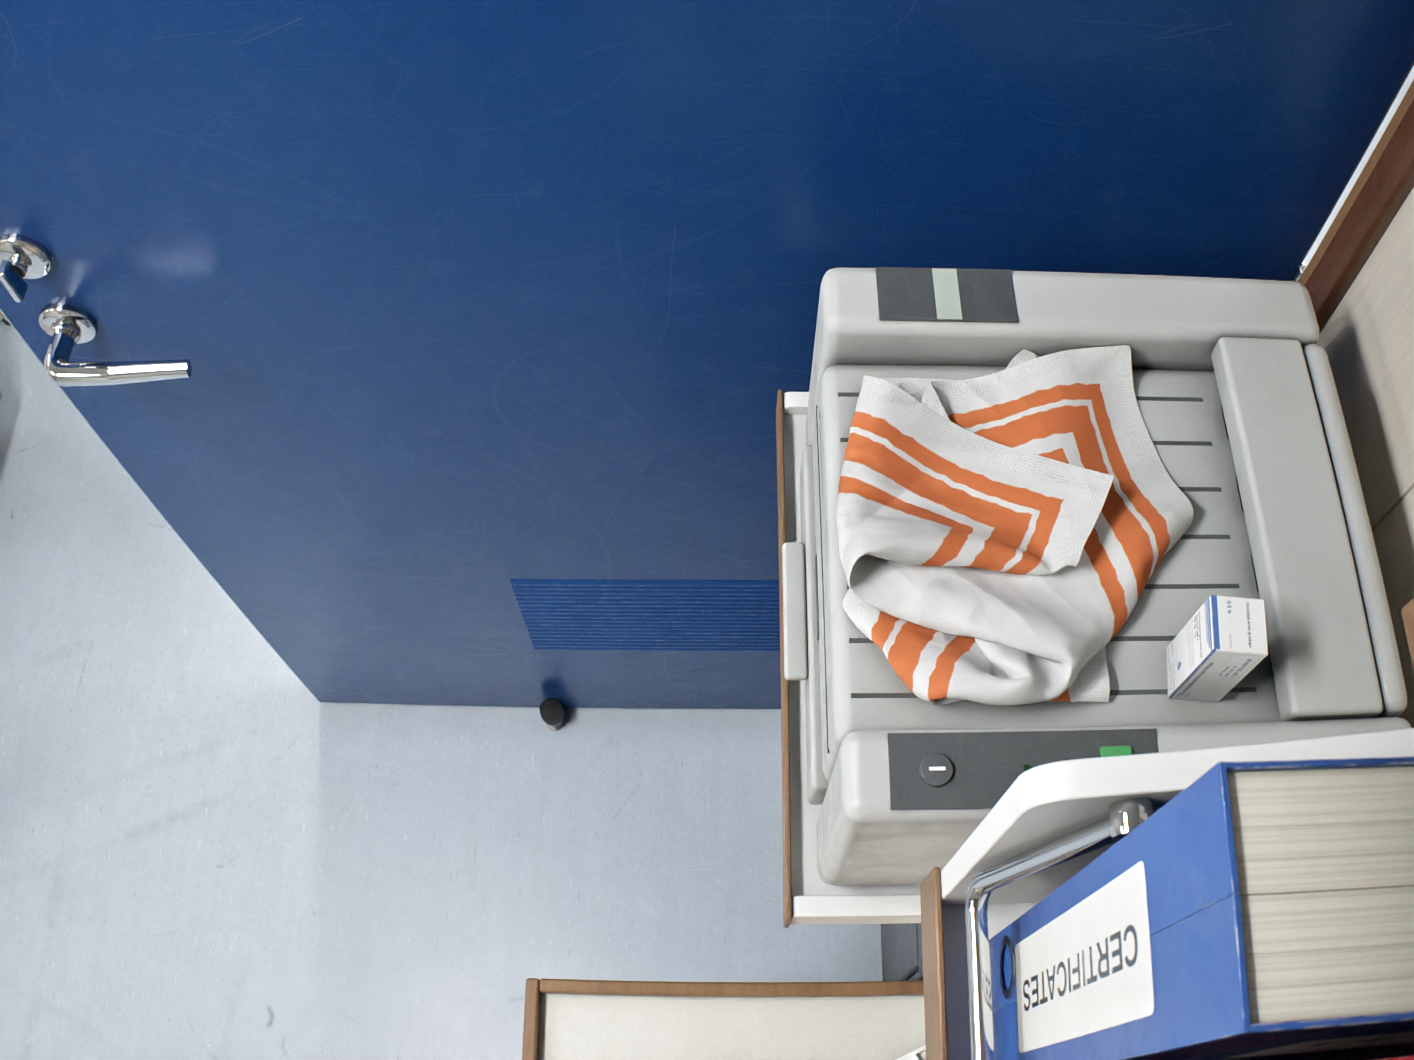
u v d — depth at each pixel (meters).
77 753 1.900
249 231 0.927
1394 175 0.757
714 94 0.805
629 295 1.002
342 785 1.876
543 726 1.916
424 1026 1.712
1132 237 0.921
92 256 0.948
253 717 1.927
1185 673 0.679
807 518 0.882
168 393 1.132
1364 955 0.290
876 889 0.822
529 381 1.115
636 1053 1.006
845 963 1.745
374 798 1.867
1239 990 0.286
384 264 0.966
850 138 0.840
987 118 0.817
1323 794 0.309
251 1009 1.721
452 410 1.159
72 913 1.782
